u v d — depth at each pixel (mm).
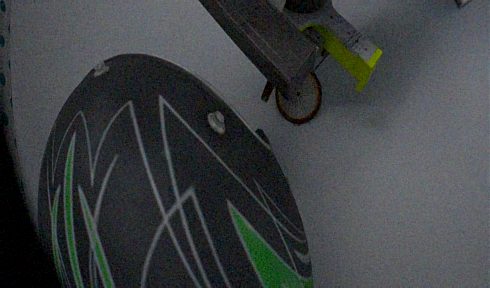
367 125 400
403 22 442
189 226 143
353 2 444
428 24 444
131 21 409
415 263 354
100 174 128
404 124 404
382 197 376
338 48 311
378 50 311
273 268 173
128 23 407
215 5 232
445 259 357
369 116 404
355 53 302
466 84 424
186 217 144
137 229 124
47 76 363
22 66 356
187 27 415
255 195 192
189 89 206
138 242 121
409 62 427
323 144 390
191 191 154
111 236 115
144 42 403
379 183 381
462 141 402
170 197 144
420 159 393
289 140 388
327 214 366
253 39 224
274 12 237
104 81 171
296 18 299
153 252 124
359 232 362
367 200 374
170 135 166
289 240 203
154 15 415
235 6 232
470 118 411
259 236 175
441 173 389
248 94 399
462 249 361
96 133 140
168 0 423
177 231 137
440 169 390
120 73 181
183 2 424
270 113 395
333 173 381
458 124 408
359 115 403
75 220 110
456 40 441
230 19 228
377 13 442
